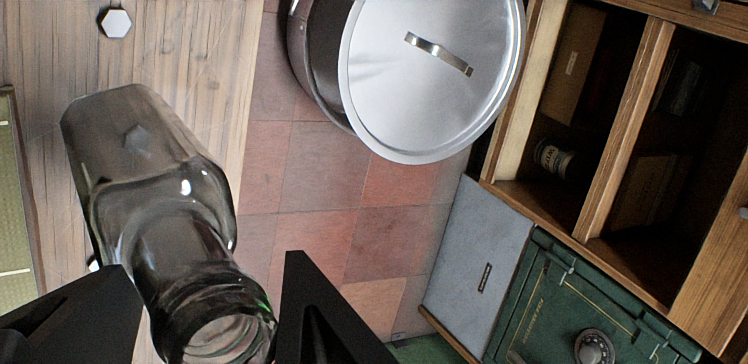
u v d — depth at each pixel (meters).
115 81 0.210
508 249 1.424
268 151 1.266
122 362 0.138
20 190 0.209
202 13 0.209
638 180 1.181
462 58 1.026
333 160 1.351
